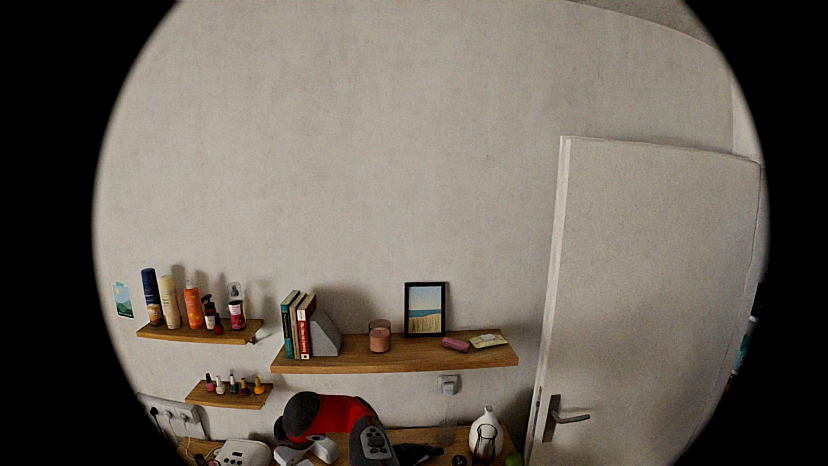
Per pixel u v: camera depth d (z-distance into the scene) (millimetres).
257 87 906
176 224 949
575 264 928
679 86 1058
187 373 1047
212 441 1086
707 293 1022
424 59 949
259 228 986
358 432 560
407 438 1115
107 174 883
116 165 884
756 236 1038
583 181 882
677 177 918
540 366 1013
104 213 904
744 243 1009
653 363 1046
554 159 1055
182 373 1045
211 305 919
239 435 1119
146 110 869
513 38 965
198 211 952
